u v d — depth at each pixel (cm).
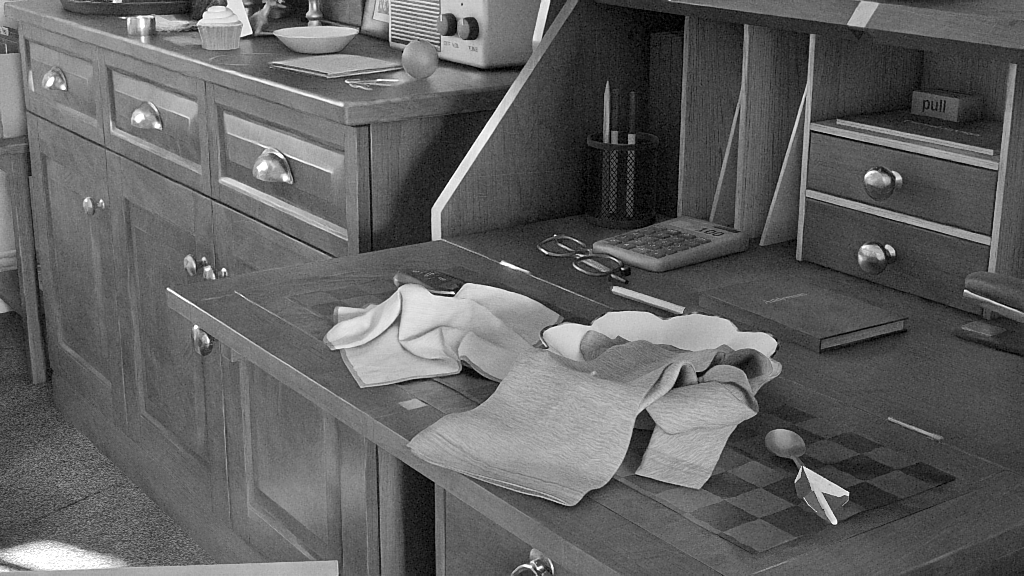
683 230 157.2
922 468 101.4
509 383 107.7
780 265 150.6
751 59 153.9
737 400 98.9
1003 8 129.6
